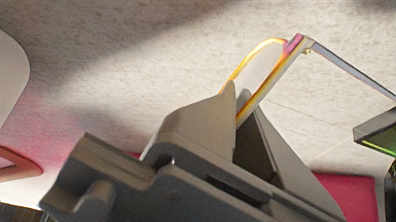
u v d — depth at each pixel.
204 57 0.220
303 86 0.225
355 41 0.185
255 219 0.070
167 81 0.250
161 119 0.299
